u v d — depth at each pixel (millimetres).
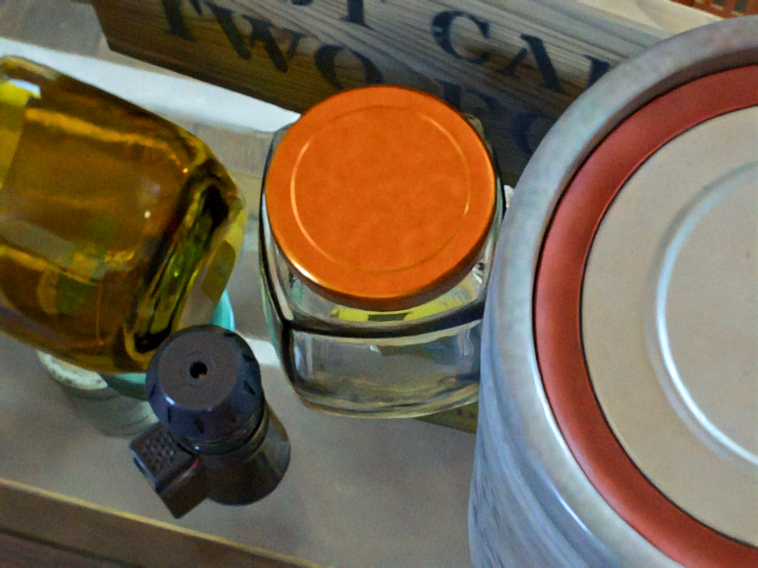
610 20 425
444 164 439
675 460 320
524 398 316
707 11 536
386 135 441
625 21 424
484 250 440
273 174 437
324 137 441
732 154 340
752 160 340
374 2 461
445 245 431
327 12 477
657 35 423
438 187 437
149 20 526
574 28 435
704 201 336
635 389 324
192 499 487
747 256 333
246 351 431
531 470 317
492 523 410
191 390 422
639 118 344
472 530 485
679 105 346
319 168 438
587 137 335
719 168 339
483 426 372
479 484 422
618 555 307
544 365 326
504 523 382
